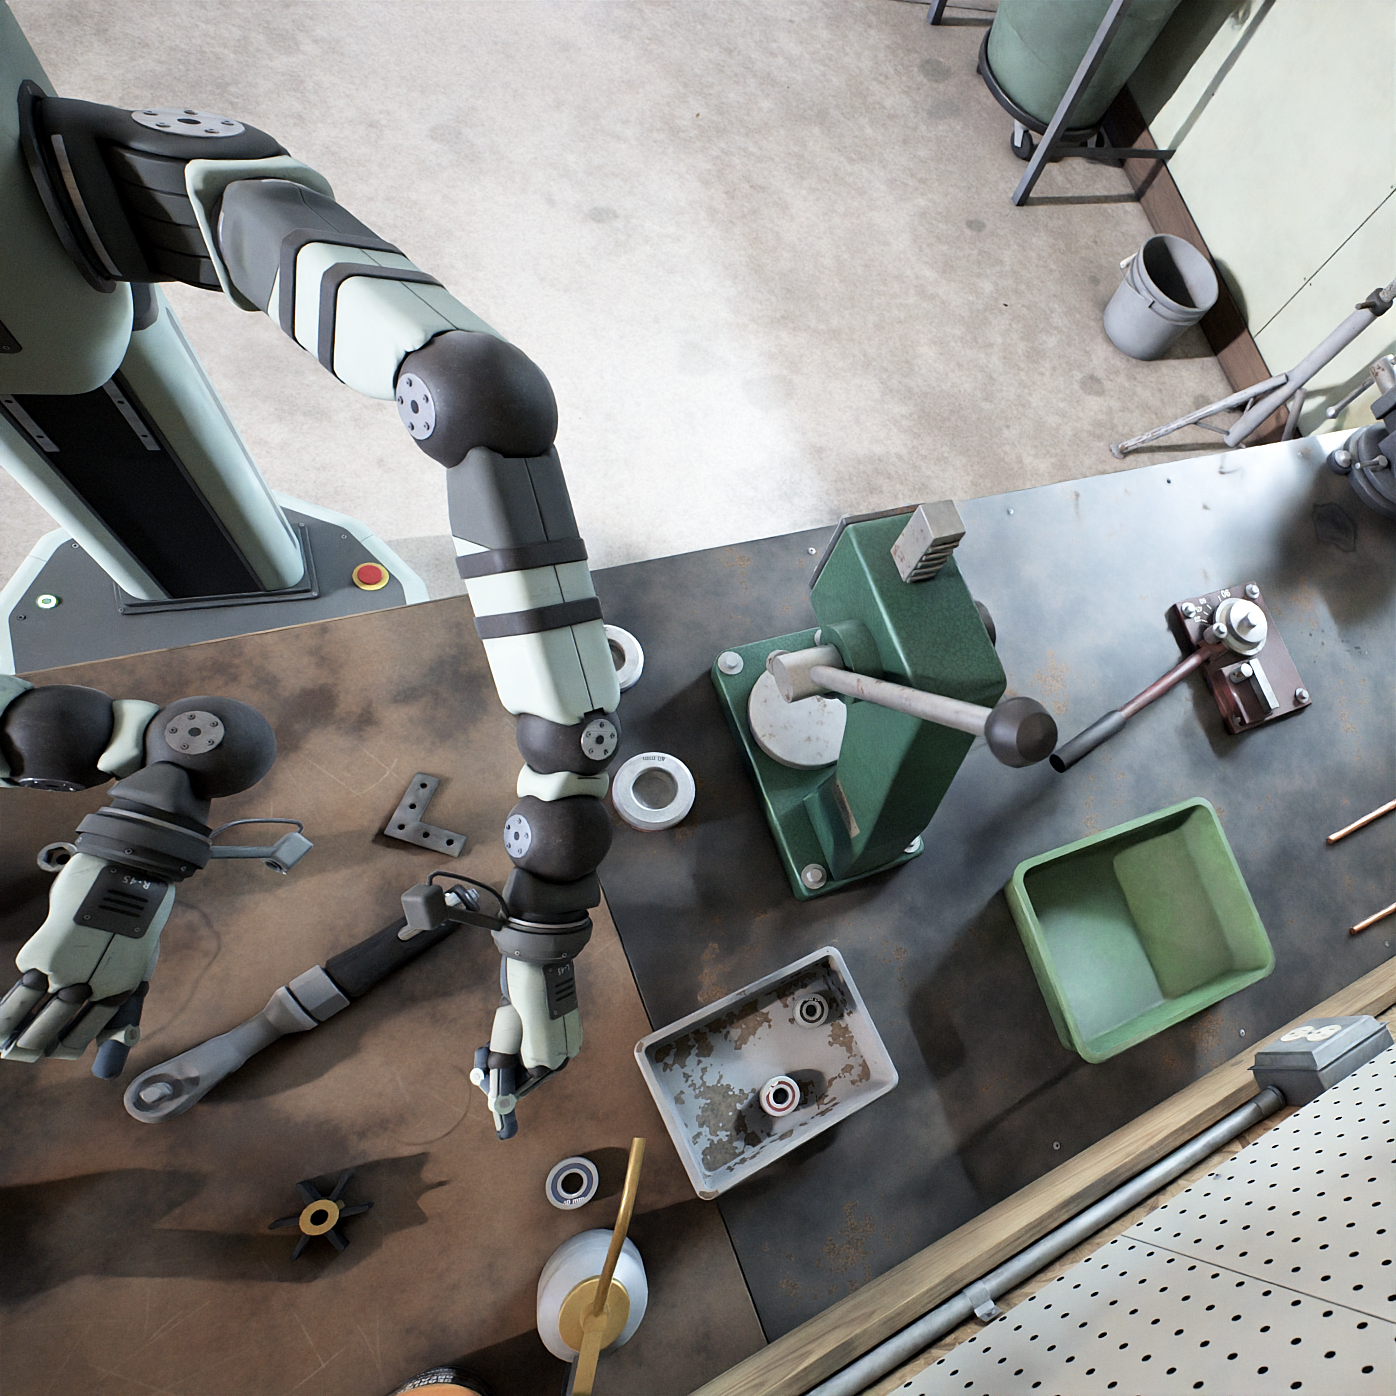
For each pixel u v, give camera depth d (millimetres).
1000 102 2622
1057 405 2502
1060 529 1205
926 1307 783
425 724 843
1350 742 1301
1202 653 1210
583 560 638
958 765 759
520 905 642
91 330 700
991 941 1000
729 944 892
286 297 612
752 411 2122
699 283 2166
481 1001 797
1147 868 1103
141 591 1309
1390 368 1433
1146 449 2587
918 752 694
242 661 801
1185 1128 927
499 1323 738
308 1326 694
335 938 769
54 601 1304
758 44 2456
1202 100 2610
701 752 936
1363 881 1236
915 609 648
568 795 649
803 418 2171
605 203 2129
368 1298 711
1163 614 1232
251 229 611
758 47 2453
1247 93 2488
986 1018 973
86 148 617
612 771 896
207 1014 723
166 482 1118
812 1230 847
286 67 1922
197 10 1885
